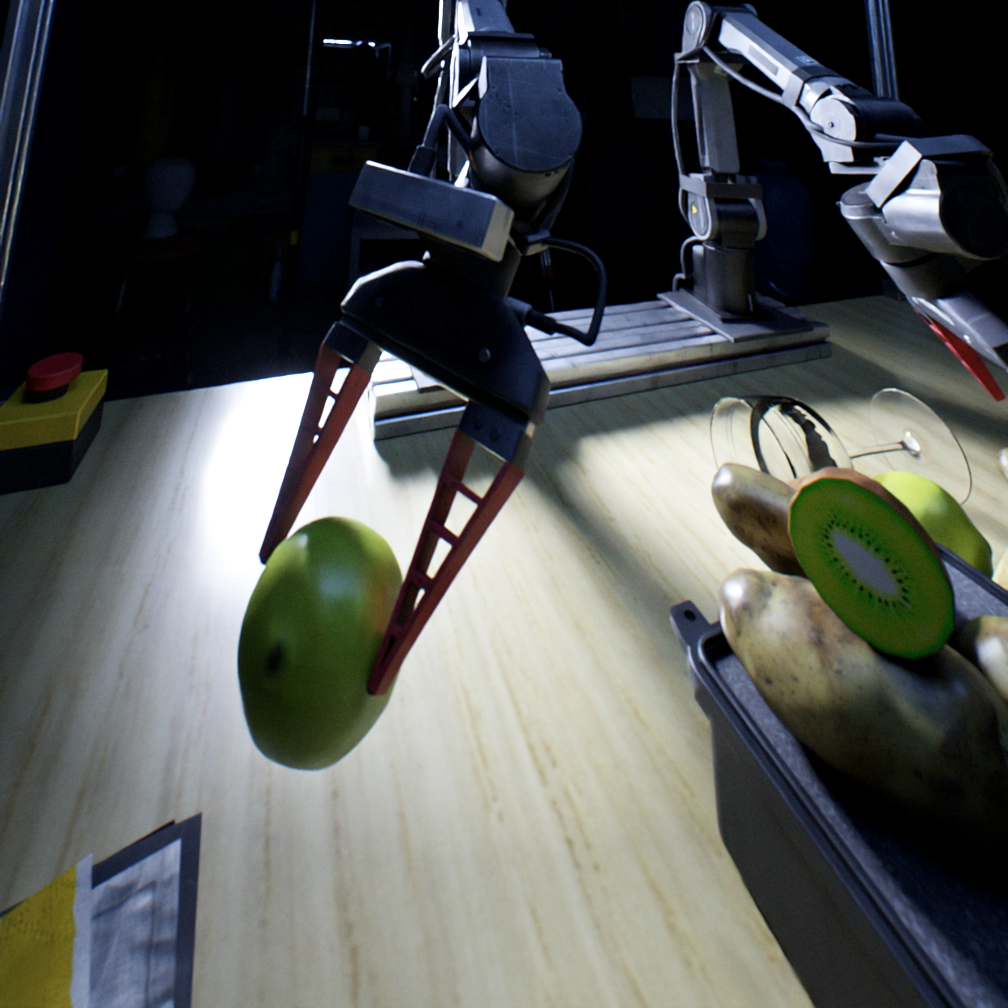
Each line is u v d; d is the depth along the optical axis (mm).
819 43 4622
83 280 2566
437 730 261
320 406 267
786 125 4164
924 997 149
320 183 2606
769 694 209
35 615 309
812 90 524
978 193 390
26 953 188
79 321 2206
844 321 766
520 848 222
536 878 213
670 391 568
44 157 1856
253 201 2878
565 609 325
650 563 359
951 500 346
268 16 1770
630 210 3336
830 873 174
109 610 314
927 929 162
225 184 2844
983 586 278
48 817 226
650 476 440
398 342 265
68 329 2134
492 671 288
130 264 1638
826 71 541
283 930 198
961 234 379
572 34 3734
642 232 3342
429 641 303
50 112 1872
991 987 152
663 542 376
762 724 213
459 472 222
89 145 2530
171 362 1917
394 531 377
